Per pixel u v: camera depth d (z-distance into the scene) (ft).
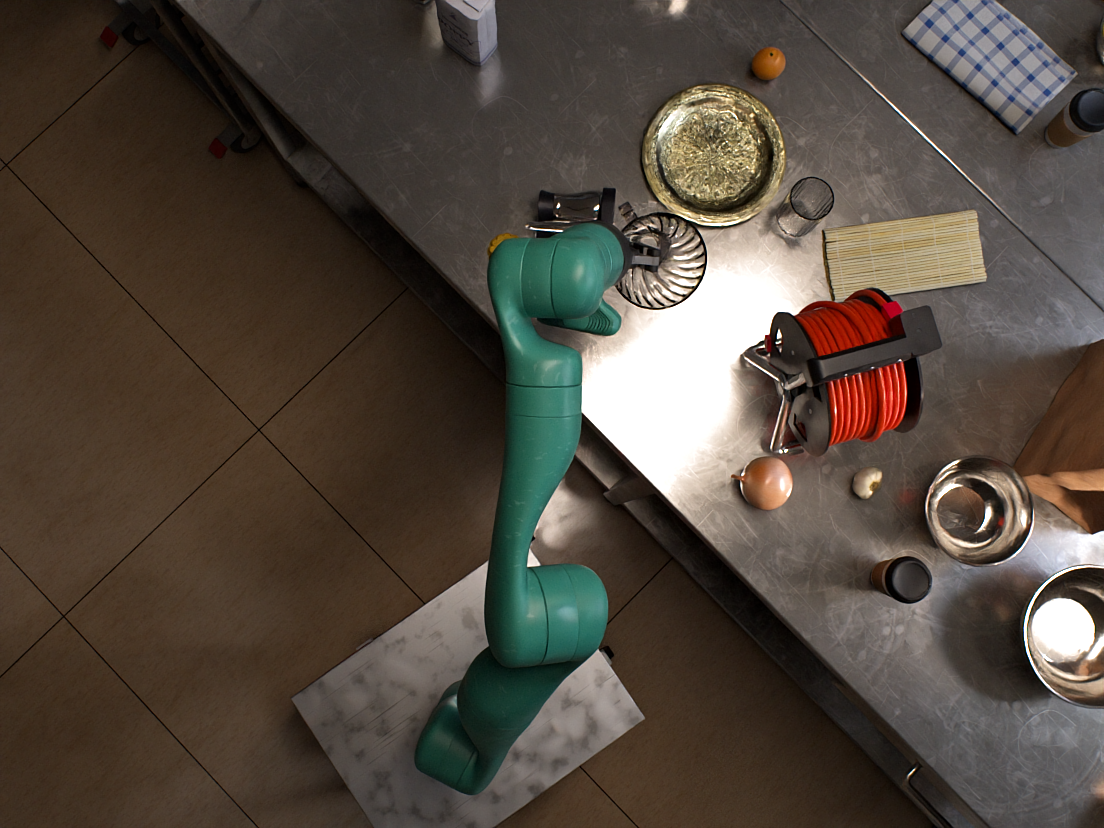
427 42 5.192
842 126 5.169
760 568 4.933
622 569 7.693
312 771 7.515
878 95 5.201
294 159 7.320
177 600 7.633
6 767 7.495
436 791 5.080
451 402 7.811
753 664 7.630
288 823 7.475
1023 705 4.879
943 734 4.861
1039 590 4.662
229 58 5.222
